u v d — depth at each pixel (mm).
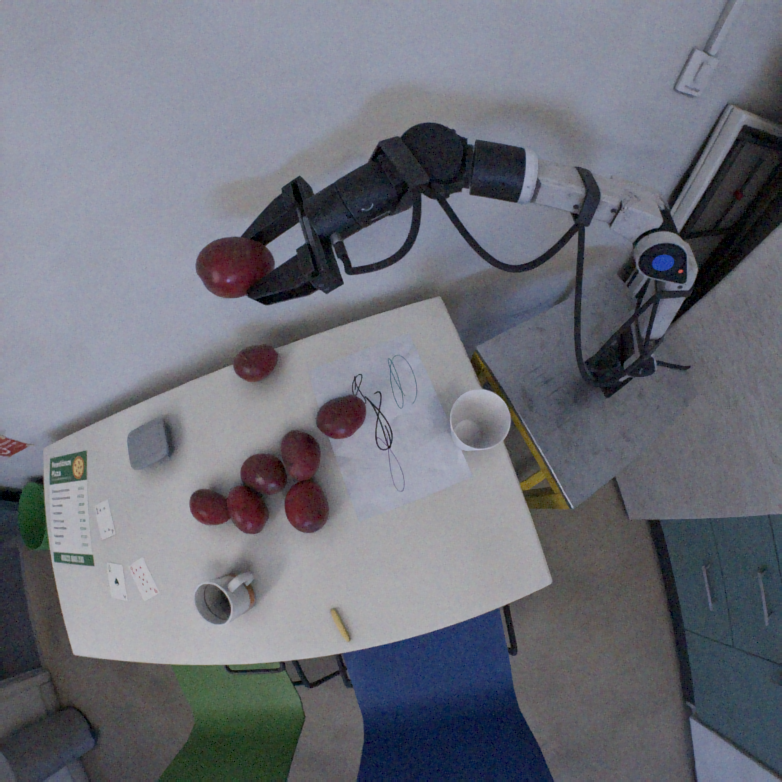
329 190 279
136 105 195
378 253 578
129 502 566
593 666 945
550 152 436
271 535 546
